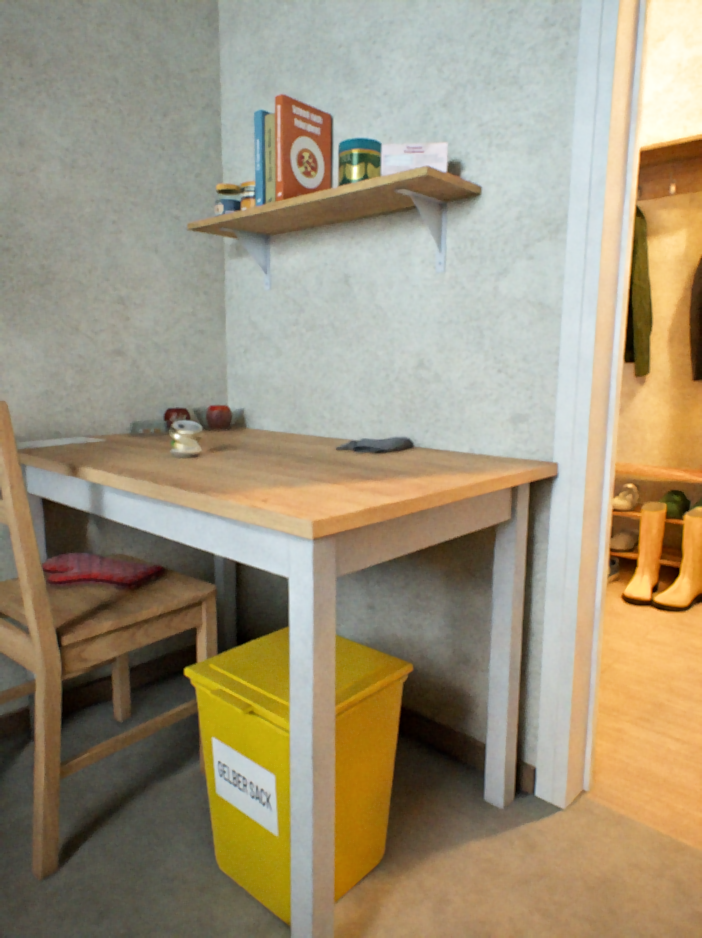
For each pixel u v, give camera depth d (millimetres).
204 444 1575
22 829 1344
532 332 1355
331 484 1063
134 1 1715
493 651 1378
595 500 1348
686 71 2869
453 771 1539
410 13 1469
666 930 1119
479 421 1462
